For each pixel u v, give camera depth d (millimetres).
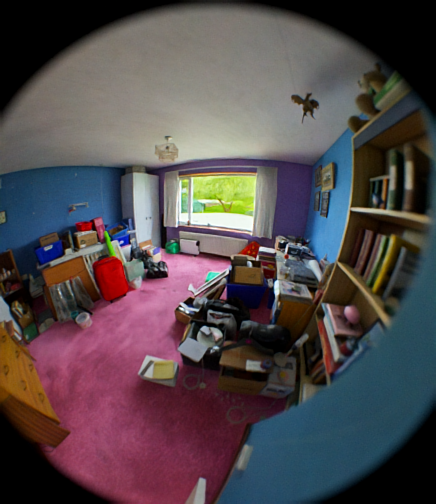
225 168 2777
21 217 896
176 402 763
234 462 307
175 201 3377
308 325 963
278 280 1186
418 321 55
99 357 960
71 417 310
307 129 989
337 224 1201
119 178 2739
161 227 3924
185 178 3335
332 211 1336
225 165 2749
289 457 115
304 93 479
